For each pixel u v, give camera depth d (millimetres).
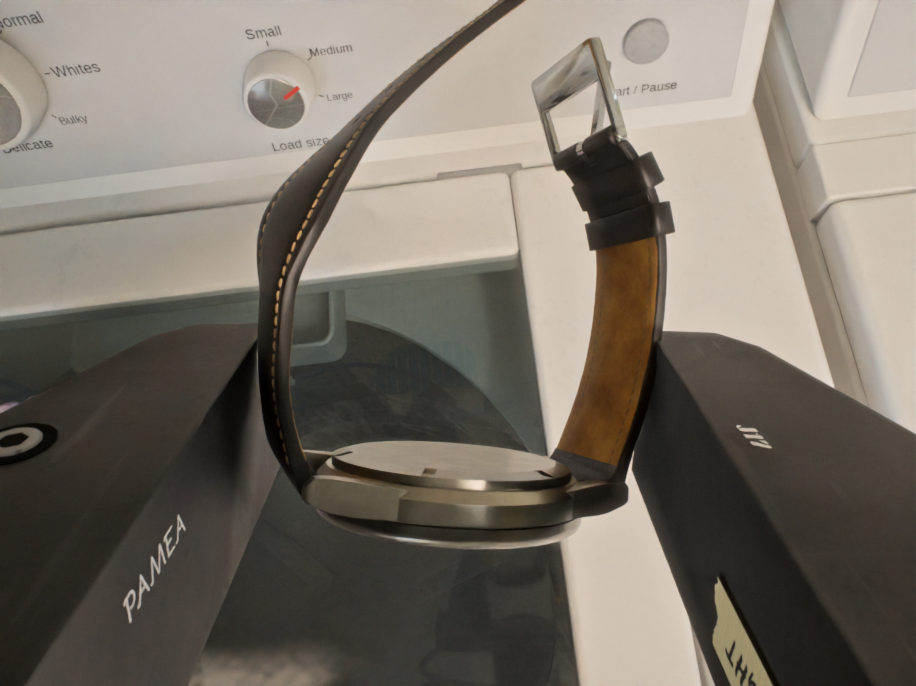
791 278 382
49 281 409
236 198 424
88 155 407
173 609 73
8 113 359
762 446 78
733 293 382
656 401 104
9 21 346
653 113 414
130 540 63
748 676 69
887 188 397
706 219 398
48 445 74
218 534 86
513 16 363
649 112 413
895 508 68
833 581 59
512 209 407
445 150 423
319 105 393
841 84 397
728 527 76
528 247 396
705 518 83
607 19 368
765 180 403
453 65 381
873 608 56
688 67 391
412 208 409
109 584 59
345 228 408
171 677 72
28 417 80
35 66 365
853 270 384
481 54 377
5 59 349
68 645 53
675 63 389
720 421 83
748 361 99
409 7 356
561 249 394
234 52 367
